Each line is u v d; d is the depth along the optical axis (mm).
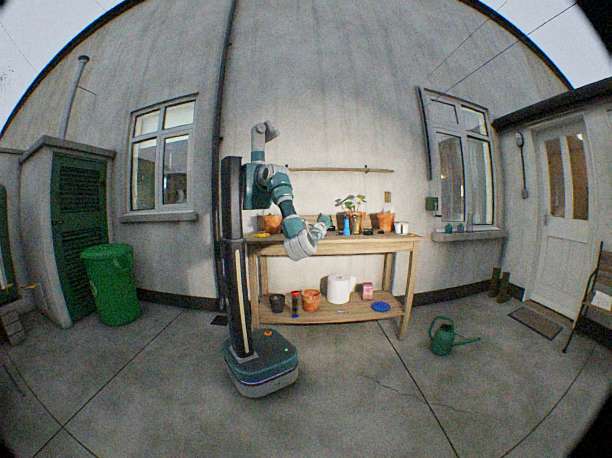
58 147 1039
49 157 955
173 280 1965
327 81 1709
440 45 1552
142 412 631
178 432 585
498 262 1787
